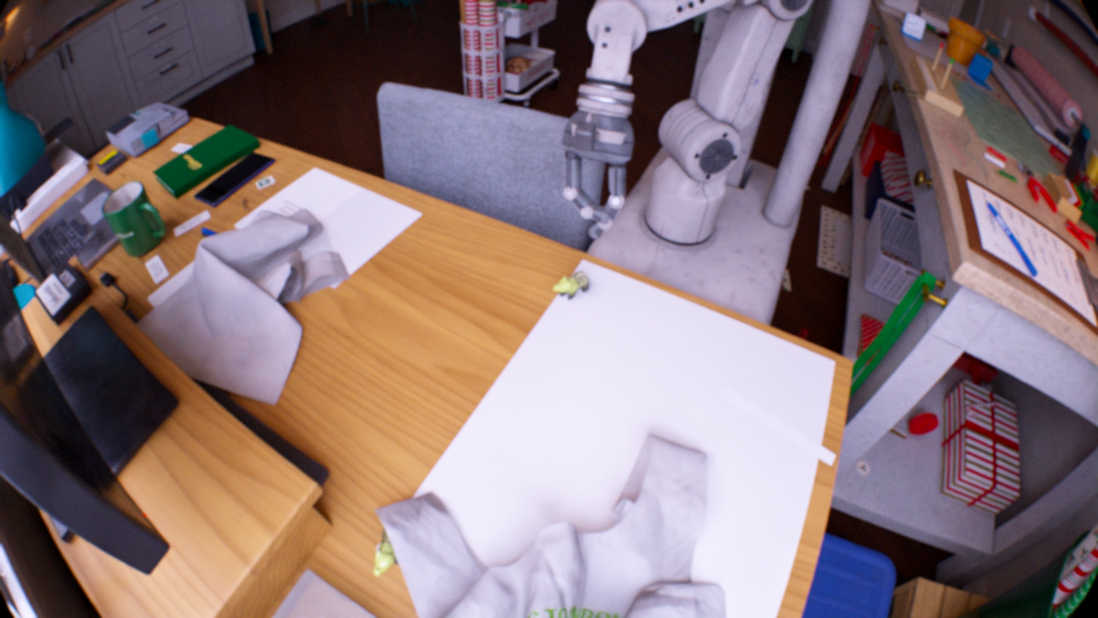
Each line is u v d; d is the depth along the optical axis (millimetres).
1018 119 887
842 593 793
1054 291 440
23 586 172
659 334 588
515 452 483
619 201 555
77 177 815
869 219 1591
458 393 528
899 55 1027
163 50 2335
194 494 337
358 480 456
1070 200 574
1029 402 1019
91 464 219
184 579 289
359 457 472
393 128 839
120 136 851
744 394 534
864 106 1805
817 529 429
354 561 402
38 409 185
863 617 753
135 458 349
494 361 558
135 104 2323
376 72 2837
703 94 607
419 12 3716
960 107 772
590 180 756
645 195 805
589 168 742
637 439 496
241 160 818
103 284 611
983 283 466
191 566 297
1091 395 456
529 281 641
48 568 298
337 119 2424
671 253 712
